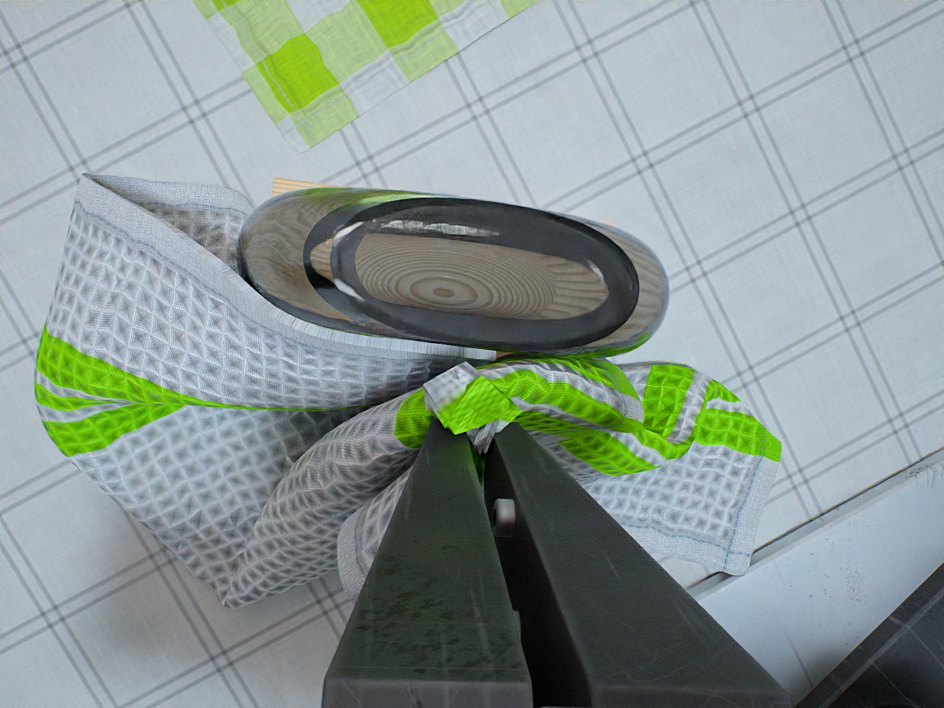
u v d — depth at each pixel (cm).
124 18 26.2
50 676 27.7
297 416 25.9
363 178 27.1
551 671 8.6
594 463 23.4
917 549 28.4
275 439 26.0
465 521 10.6
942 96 28.2
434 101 27.1
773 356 28.5
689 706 6.8
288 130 26.7
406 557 9.3
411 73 26.8
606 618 8.1
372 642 7.4
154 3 26.2
